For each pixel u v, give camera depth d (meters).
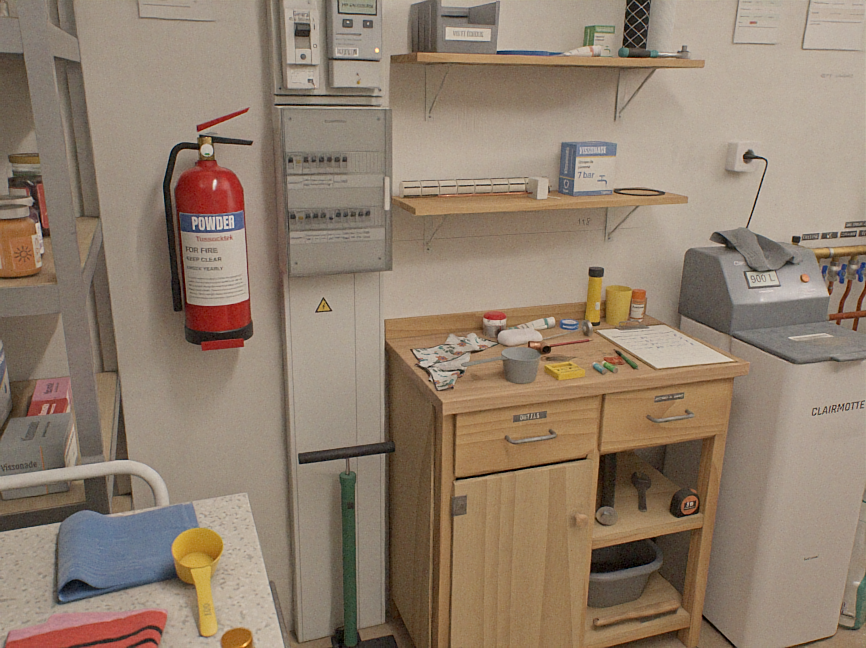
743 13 2.100
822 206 2.396
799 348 1.899
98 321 1.746
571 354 1.914
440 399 1.633
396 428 1.995
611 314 2.145
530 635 1.913
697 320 2.152
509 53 1.761
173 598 0.950
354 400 1.977
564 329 2.108
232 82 1.721
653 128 2.116
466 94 1.909
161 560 1.011
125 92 1.656
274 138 1.757
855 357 1.853
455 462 1.693
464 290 2.064
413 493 1.900
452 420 1.677
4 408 1.511
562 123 2.020
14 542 1.061
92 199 1.669
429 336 2.033
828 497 2.011
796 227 2.386
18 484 1.173
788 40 2.179
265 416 1.977
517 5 1.888
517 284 2.114
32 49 1.036
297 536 2.036
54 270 1.205
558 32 1.944
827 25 2.202
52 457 1.243
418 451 1.829
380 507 2.096
